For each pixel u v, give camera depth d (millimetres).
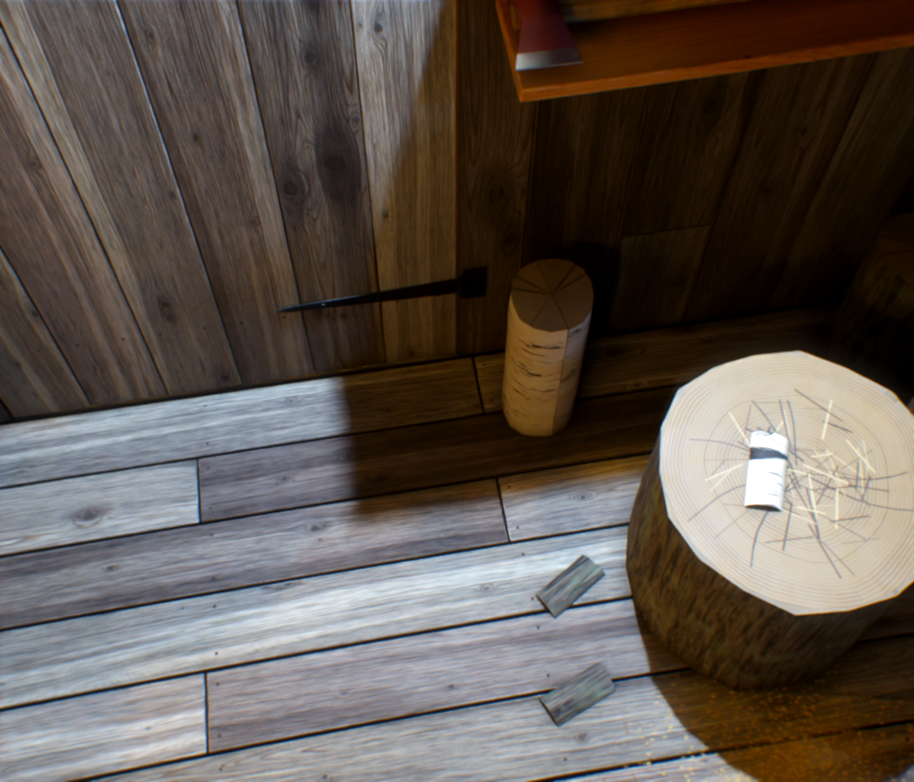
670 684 1987
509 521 2146
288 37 1557
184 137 1682
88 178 1721
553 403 2132
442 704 1967
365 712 1959
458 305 2196
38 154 1665
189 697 1973
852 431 1794
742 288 2311
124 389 2226
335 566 2098
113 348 2103
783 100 1849
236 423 2255
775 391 1831
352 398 2286
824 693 1983
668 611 1896
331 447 2227
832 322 2232
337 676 1991
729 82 1787
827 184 2062
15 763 1920
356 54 1603
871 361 2178
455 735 1939
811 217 2141
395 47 1604
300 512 2154
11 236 1803
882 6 1534
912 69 1845
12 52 1509
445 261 2050
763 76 1794
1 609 2057
